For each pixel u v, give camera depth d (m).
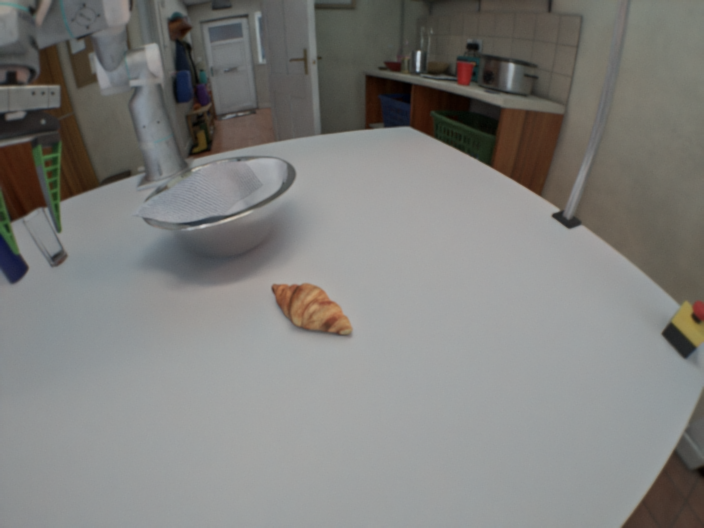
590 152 0.466
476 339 0.356
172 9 2.842
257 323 0.391
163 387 0.307
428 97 1.612
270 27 1.701
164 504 0.200
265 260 0.498
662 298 0.369
